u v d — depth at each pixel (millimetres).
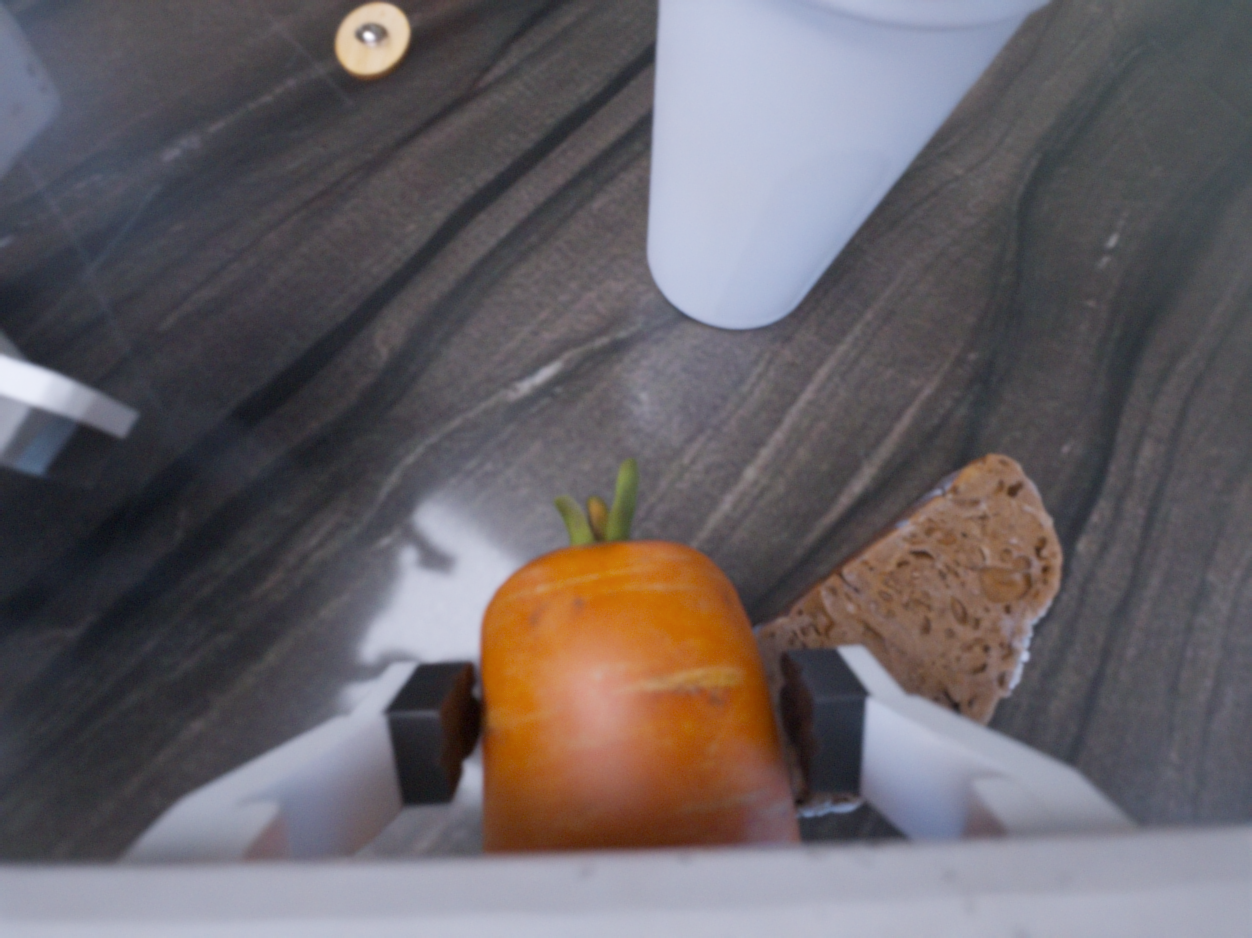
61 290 196
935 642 168
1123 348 229
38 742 151
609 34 263
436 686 82
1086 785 55
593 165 236
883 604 171
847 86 108
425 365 198
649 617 82
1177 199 261
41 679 156
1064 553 196
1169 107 284
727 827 69
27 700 154
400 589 173
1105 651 186
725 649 84
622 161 238
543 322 208
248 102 231
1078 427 214
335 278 207
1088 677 183
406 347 200
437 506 182
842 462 200
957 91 117
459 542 179
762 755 78
